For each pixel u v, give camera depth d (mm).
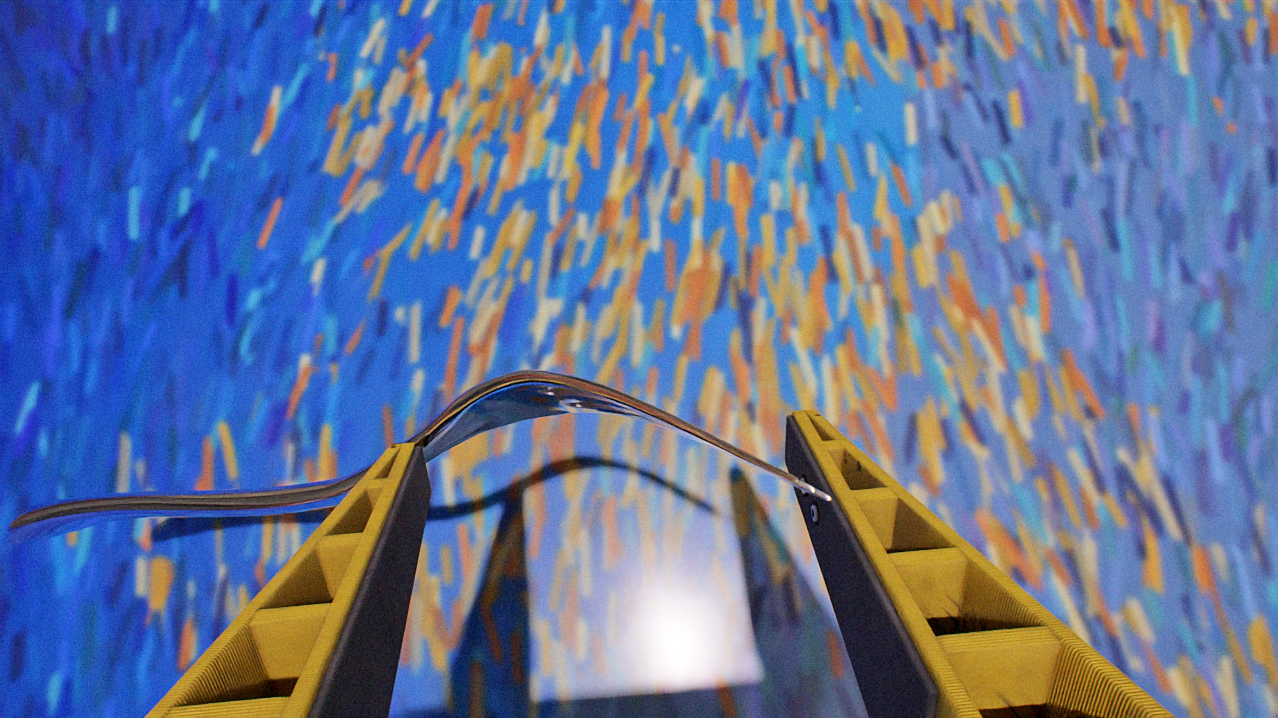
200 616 256
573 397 127
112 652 254
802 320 275
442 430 136
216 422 272
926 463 261
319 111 303
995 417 264
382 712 104
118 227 293
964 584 100
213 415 273
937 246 281
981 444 262
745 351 273
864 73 300
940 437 263
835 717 242
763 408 268
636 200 289
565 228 287
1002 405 265
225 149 300
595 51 306
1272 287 273
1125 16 303
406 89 304
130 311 284
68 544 263
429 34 311
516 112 300
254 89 307
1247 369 266
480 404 131
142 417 274
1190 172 285
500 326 278
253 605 98
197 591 258
